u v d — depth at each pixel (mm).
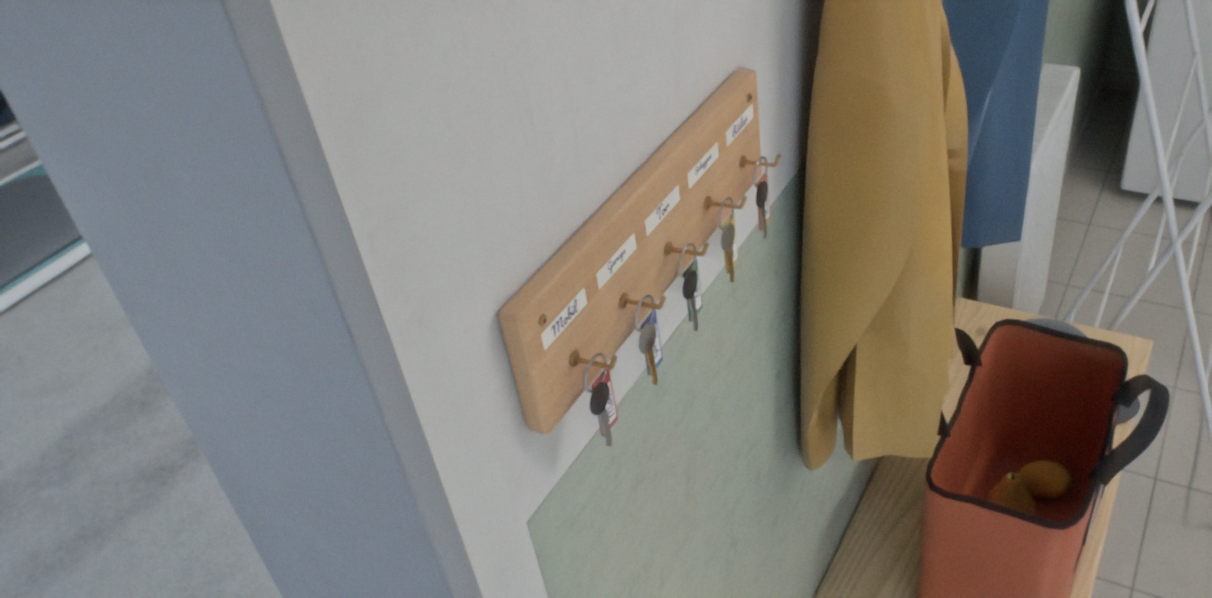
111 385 2716
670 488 907
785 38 919
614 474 800
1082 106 3157
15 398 2709
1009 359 1505
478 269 586
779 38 906
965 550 1263
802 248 1038
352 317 492
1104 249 2798
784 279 1055
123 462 2480
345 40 460
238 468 660
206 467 2442
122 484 2422
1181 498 2118
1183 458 2200
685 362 876
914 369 1060
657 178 715
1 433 2603
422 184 528
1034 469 1534
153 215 515
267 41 413
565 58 618
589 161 668
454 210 556
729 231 800
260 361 555
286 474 630
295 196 446
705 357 913
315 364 528
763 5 860
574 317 655
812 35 977
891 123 893
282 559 721
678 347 856
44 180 3585
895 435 1120
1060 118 1979
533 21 581
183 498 2368
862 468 1562
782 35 911
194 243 512
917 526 1539
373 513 604
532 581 723
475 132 557
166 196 498
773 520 1207
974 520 1229
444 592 624
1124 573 1989
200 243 510
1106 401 1461
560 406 664
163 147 473
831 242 979
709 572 1047
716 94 800
